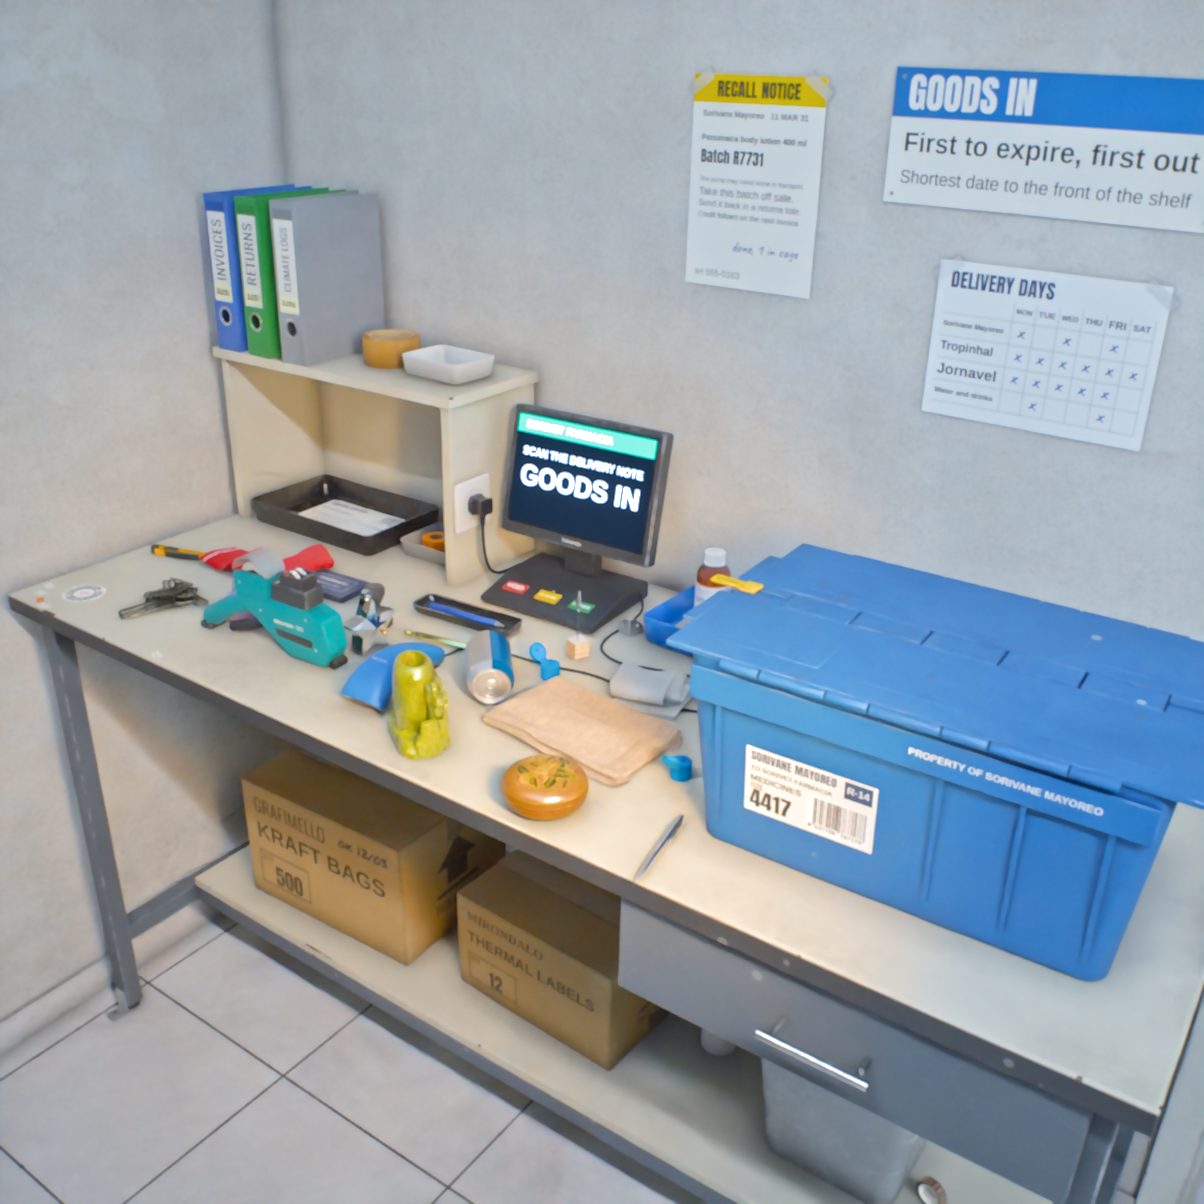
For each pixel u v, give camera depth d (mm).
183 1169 1984
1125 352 1478
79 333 1968
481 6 1853
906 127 1539
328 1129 2070
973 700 1167
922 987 1158
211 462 2263
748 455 1851
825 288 1684
